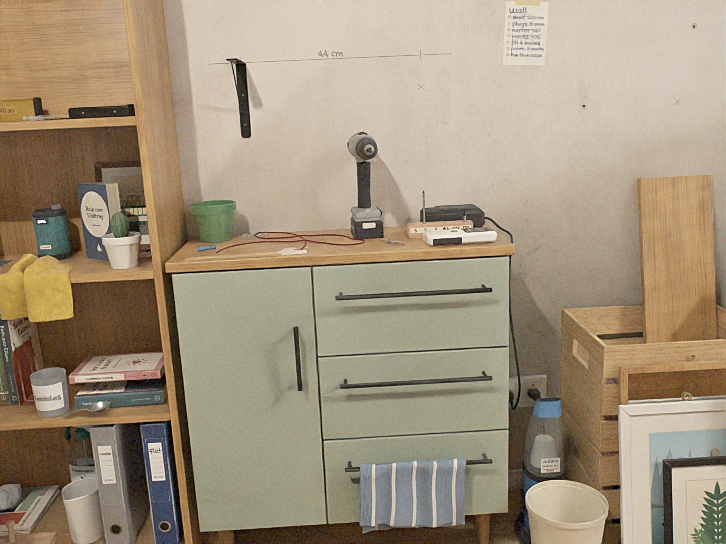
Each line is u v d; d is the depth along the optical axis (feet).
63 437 6.176
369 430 5.212
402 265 4.933
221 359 5.036
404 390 5.150
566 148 5.843
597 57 5.684
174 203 5.430
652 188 5.867
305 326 5.006
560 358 6.163
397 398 5.162
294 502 5.322
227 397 5.105
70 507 5.376
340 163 5.793
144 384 5.493
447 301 5.008
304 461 5.247
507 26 5.597
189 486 5.436
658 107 5.797
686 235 5.887
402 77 5.656
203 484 5.256
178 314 4.946
